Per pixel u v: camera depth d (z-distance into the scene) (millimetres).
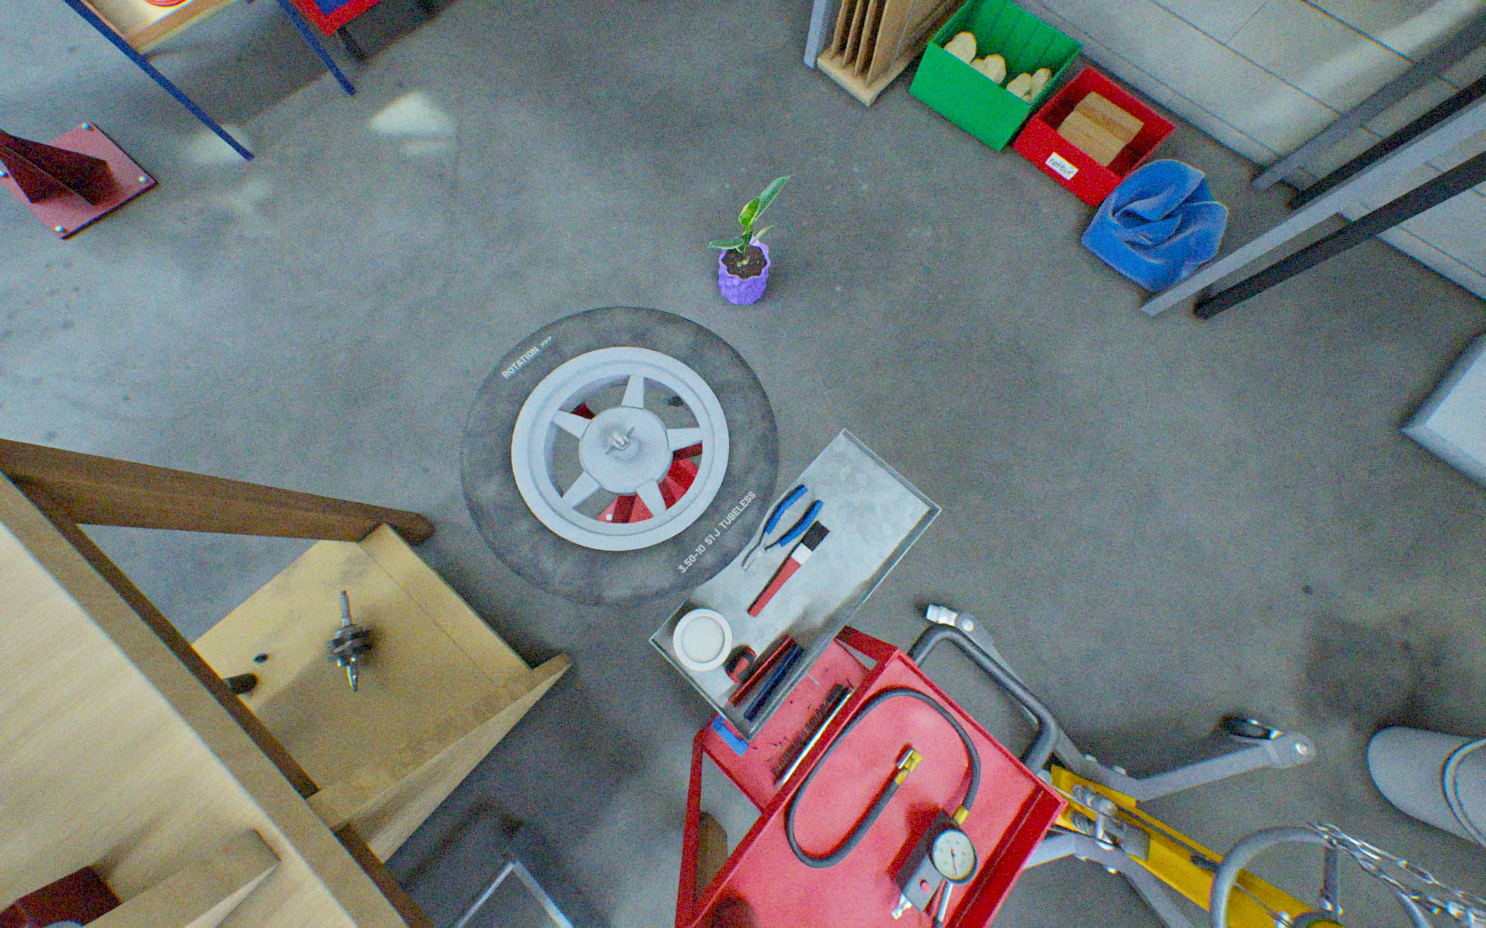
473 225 1620
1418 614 1439
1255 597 1434
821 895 586
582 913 1167
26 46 1695
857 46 1736
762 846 595
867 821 597
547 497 606
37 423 1428
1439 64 1359
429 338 1526
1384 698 1386
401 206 1625
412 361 1507
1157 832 1057
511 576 1374
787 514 832
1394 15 1397
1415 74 1392
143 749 468
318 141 1665
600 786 1266
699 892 986
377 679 1105
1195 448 1529
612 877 1225
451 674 1111
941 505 1462
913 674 643
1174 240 1596
